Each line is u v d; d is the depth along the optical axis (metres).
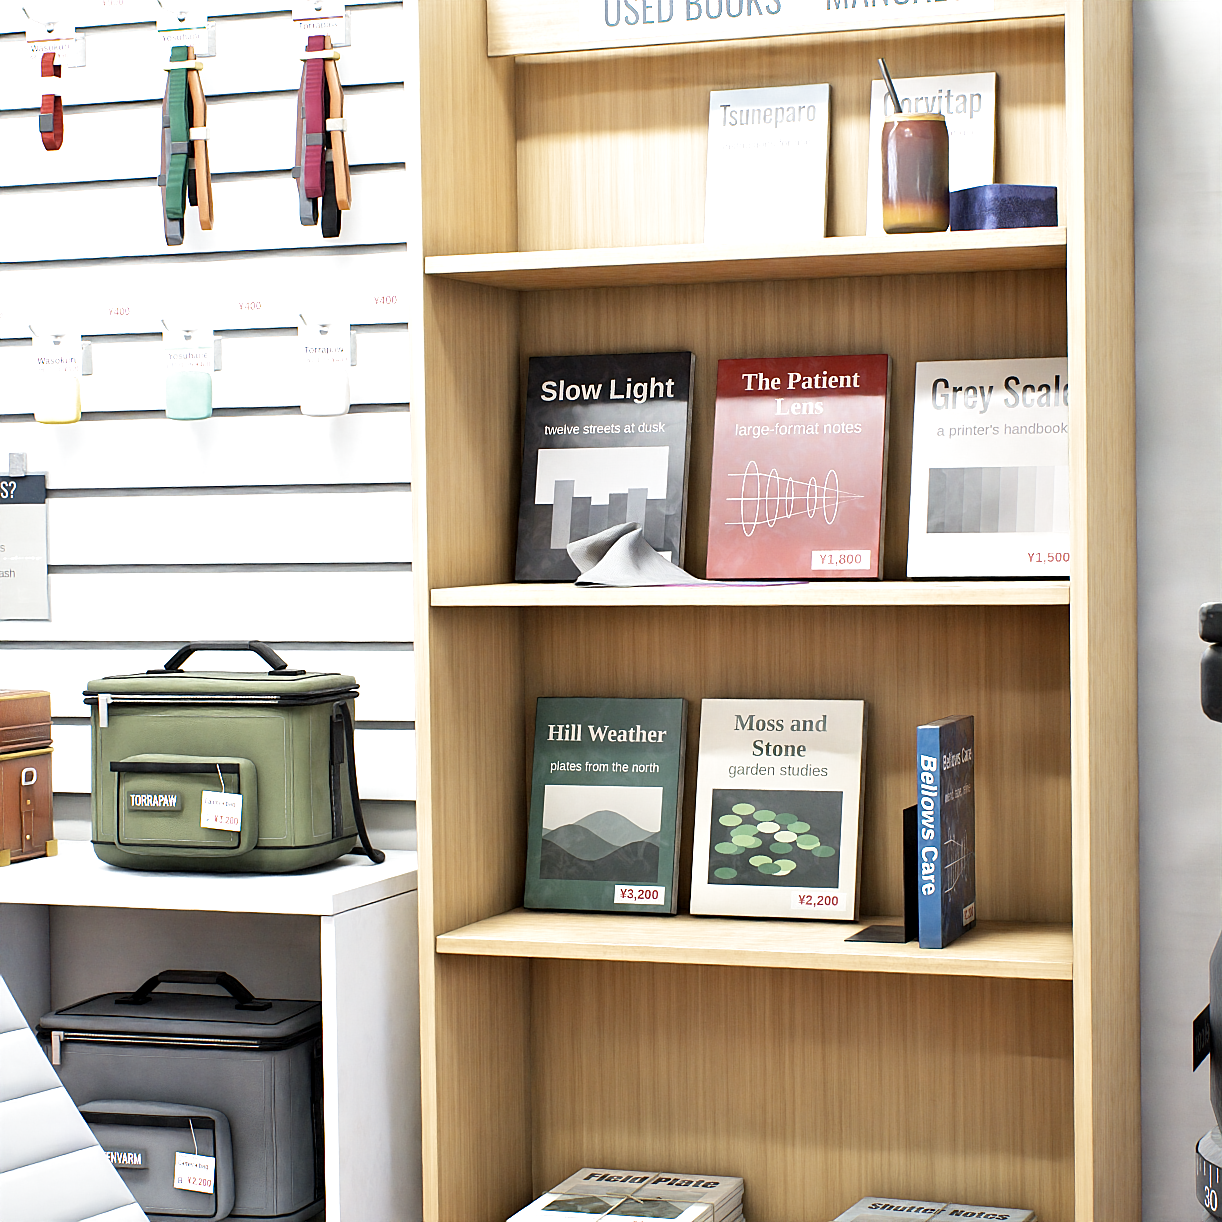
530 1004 3.576
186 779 3.370
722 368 3.431
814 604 3.131
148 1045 3.466
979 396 3.314
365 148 3.595
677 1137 3.515
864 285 3.394
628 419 3.462
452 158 3.351
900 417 3.385
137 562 3.729
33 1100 2.280
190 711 3.405
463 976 3.379
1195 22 3.261
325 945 3.240
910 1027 3.409
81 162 3.735
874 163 3.354
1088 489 3.023
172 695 3.409
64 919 3.815
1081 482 3.020
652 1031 3.521
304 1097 3.483
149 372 3.712
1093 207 3.052
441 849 3.319
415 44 3.263
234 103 3.656
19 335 3.776
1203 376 3.273
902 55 3.367
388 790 3.617
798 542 3.359
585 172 3.509
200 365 3.612
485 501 3.444
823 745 3.396
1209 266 3.266
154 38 3.691
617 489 3.451
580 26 3.406
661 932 3.305
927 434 3.327
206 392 3.604
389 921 3.374
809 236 3.369
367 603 3.618
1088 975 3.038
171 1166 3.428
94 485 3.746
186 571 3.715
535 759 3.518
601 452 3.467
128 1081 3.477
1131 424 3.268
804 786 3.395
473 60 3.411
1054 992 3.347
